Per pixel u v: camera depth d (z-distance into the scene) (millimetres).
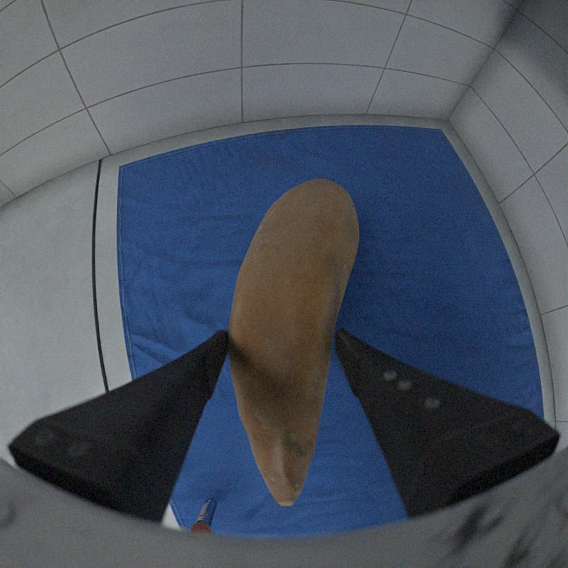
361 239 328
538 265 319
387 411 66
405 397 61
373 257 322
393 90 349
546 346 313
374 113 398
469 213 361
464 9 179
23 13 72
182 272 298
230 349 127
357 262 319
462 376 290
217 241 311
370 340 294
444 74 311
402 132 395
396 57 283
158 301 286
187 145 350
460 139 415
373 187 352
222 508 228
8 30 76
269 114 365
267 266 127
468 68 292
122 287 287
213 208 323
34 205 306
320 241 133
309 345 117
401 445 54
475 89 326
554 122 207
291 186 340
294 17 214
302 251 128
